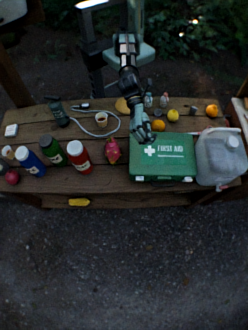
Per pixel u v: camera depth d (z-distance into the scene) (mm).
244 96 934
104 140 957
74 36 2766
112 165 894
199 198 1205
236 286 1202
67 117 952
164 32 1896
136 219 1568
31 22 549
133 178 825
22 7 433
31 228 1579
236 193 1182
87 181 880
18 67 2558
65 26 2850
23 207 1664
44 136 752
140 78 2190
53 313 1245
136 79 634
